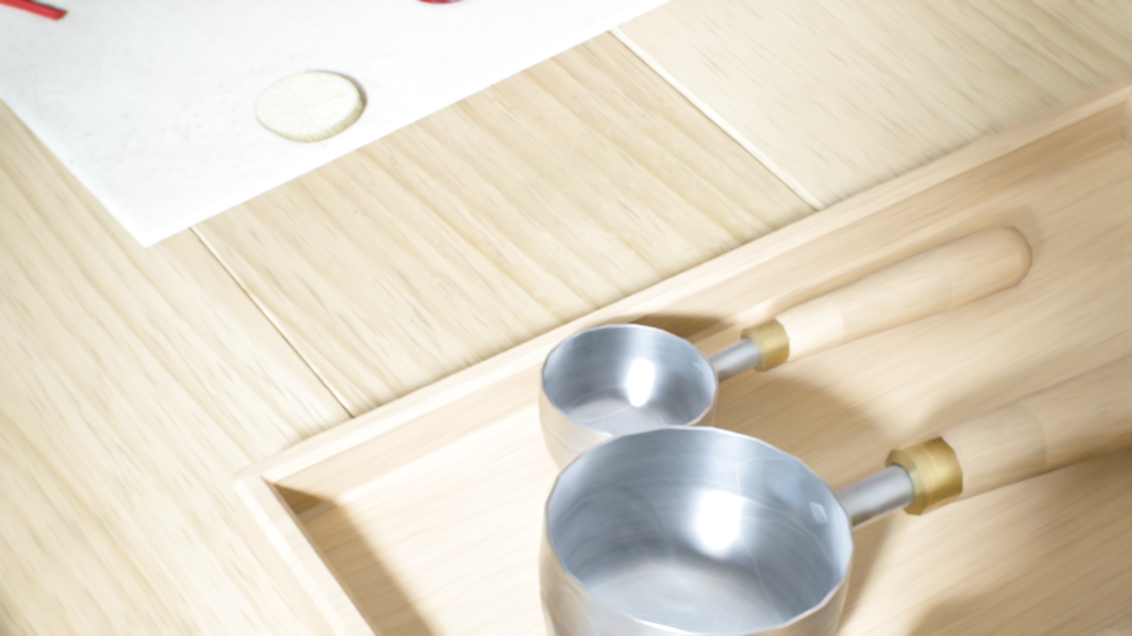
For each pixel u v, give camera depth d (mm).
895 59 706
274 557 558
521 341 627
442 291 641
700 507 550
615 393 596
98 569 576
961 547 565
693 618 550
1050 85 695
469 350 625
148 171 680
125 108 701
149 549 580
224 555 578
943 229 645
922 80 698
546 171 675
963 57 705
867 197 628
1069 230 643
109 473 598
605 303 636
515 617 555
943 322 619
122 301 642
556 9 728
